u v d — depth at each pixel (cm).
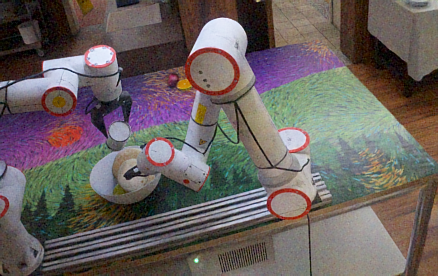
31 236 115.8
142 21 264.4
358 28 369.9
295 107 182.2
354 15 364.2
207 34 92.9
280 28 464.8
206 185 145.1
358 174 145.8
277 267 187.3
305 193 108.9
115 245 122.6
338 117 174.4
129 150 146.6
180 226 126.3
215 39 90.1
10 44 441.7
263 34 282.0
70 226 130.9
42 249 117.1
